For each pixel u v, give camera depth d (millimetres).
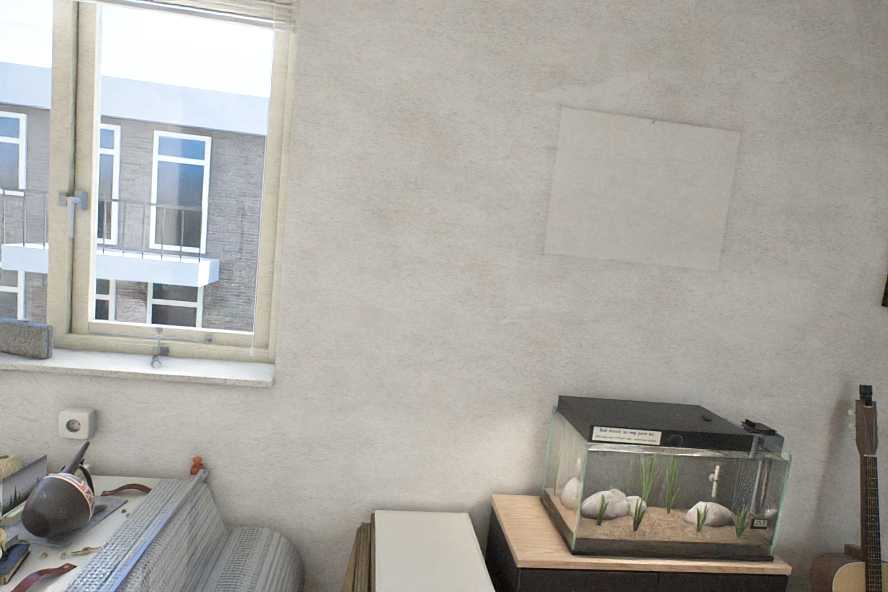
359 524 1761
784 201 1785
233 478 1692
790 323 1846
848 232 1827
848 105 1766
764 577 1511
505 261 1702
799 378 1878
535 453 1800
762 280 1813
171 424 1647
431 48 1591
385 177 1624
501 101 1635
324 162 1598
